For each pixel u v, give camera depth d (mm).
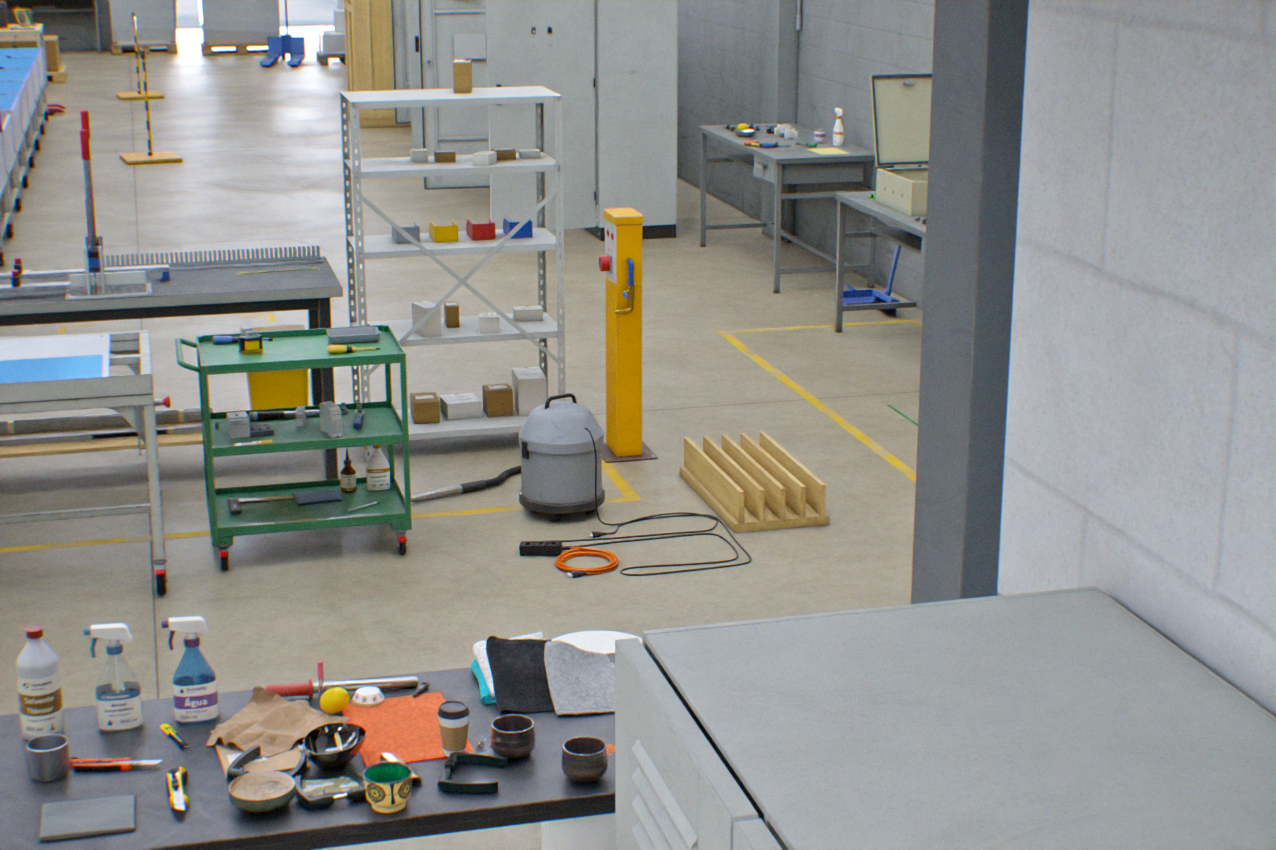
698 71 15858
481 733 4067
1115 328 1503
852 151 12072
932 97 1817
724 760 1489
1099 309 1526
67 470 8420
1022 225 1650
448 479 8282
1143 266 1454
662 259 13090
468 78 8391
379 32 19893
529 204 13474
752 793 1197
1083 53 1522
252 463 8516
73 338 7359
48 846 3594
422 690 4268
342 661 6351
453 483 8227
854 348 10588
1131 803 1177
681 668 1381
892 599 6889
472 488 8098
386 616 6739
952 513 1840
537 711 4167
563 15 13233
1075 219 1555
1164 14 1399
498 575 7135
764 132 12993
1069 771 1220
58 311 7760
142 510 7314
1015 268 1669
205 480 8275
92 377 6700
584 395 9631
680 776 1280
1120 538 1519
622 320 8405
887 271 12103
